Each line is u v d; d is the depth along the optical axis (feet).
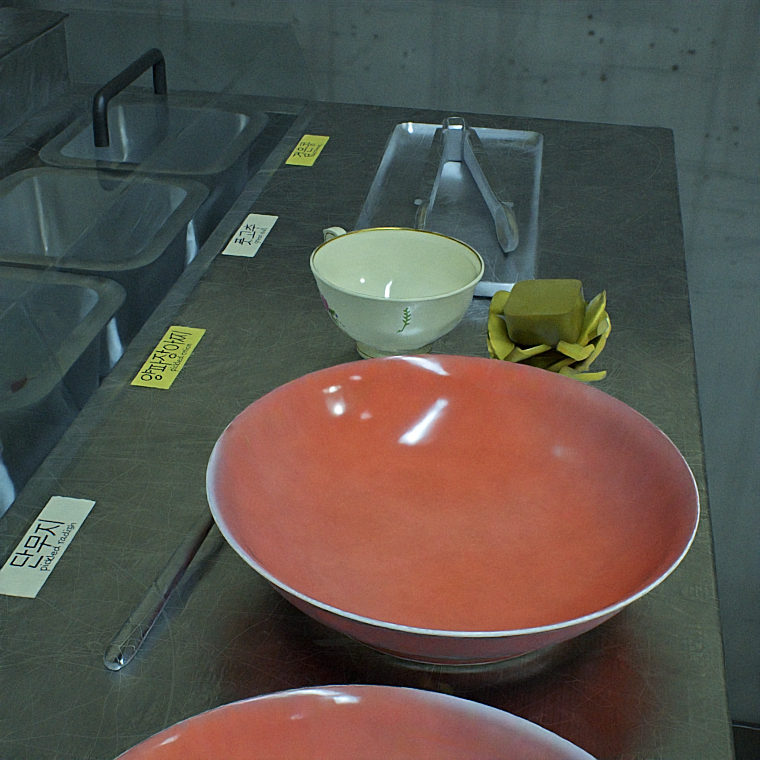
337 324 2.340
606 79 3.903
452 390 2.057
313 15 3.970
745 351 4.262
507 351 2.257
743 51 3.789
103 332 2.850
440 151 3.175
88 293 2.635
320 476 1.951
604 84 3.912
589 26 3.835
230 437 1.844
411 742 1.379
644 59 3.853
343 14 3.952
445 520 1.894
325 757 1.379
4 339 2.722
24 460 2.341
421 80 4.009
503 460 2.010
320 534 1.854
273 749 1.368
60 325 2.684
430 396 2.057
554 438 1.998
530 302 2.231
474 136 3.276
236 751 1.354
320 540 1.842
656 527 1.767
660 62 3.849
